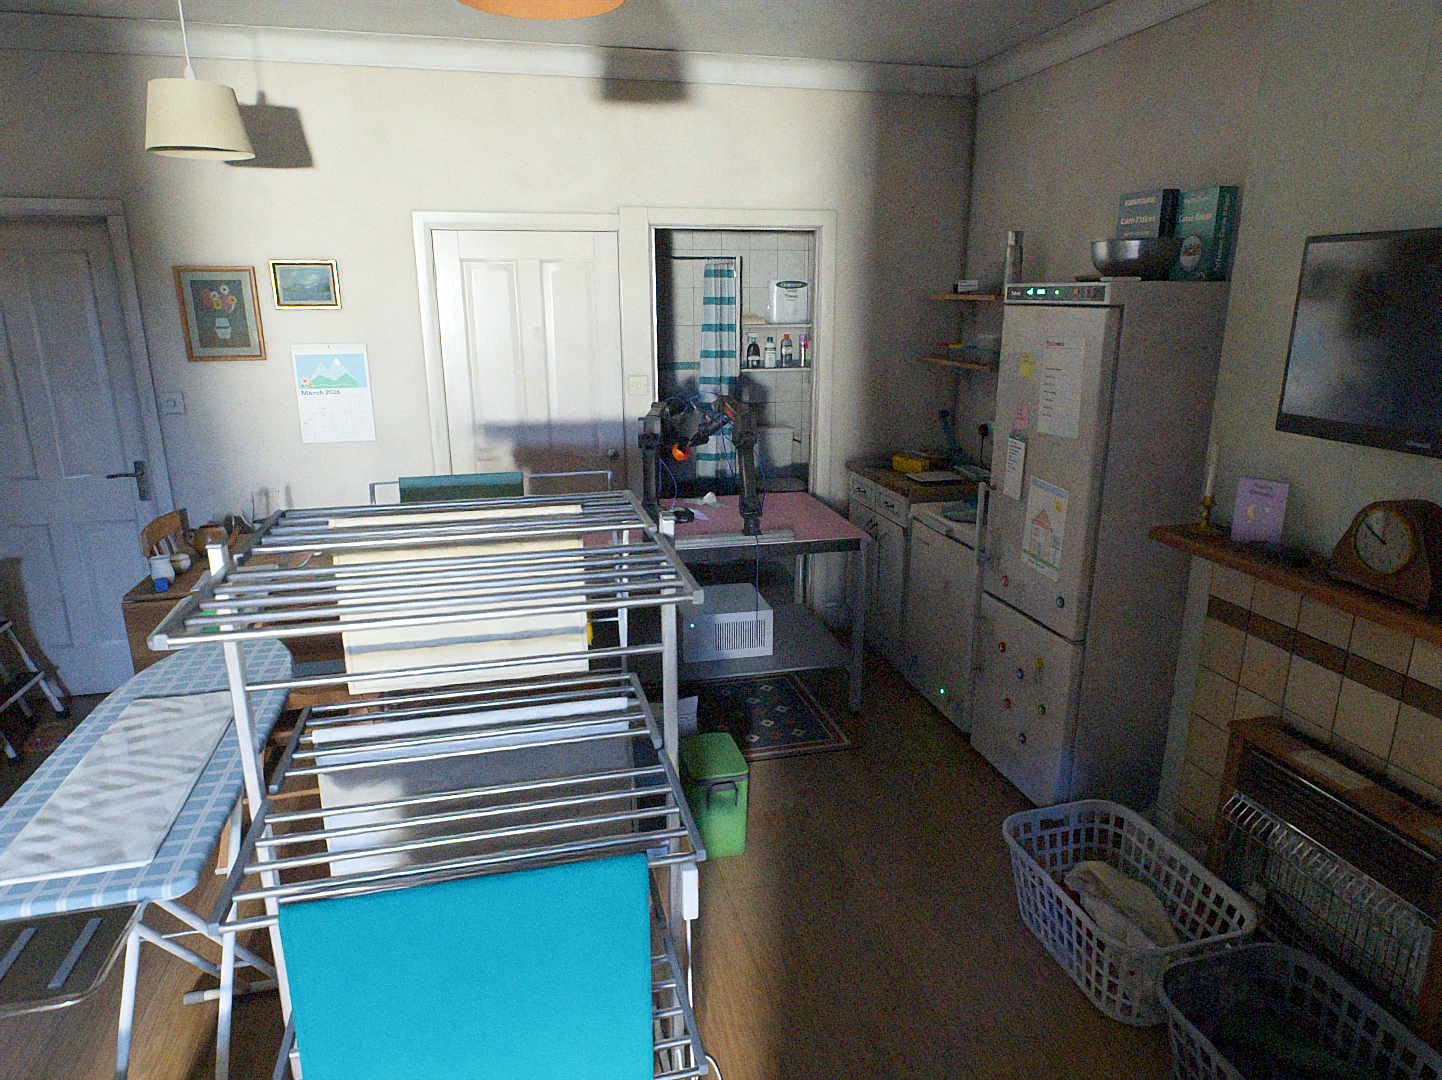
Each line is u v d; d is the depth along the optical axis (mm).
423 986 1281
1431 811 1925
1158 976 1997
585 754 1850
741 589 4086
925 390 4577
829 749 3535
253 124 3584
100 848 1405
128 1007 1712
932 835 2982
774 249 6299
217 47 3479
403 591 1269
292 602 1237
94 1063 2112
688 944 1795
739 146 4052
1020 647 3079
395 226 3801
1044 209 3800
